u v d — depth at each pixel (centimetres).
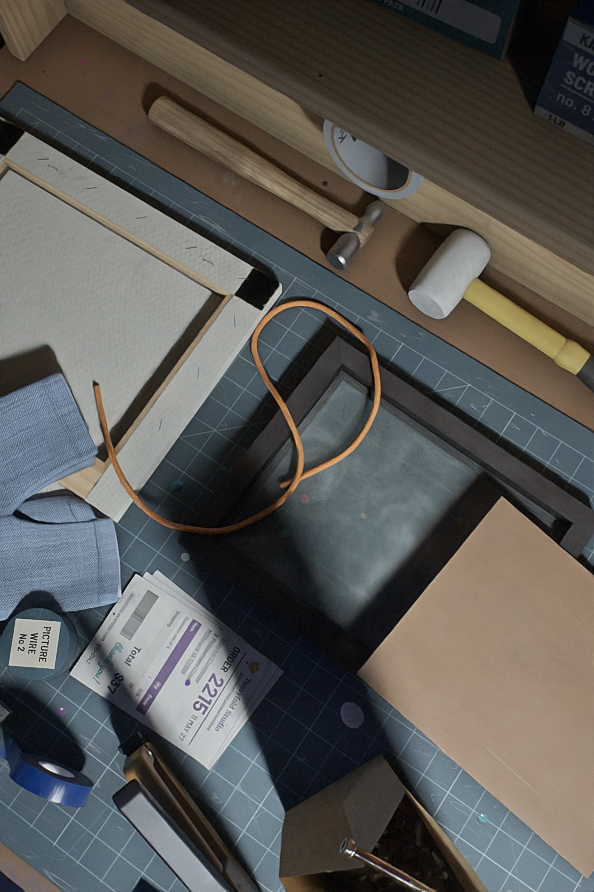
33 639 76.7
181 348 86.5
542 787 74.0
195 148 91.6
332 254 86.7
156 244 87.6
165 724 77.1
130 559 81.3
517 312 84.0
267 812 75.3
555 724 75.1
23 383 85.9
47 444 81.9
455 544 81.0
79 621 79.9
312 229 90.0
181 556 81.2
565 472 82.5
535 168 39.5
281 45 41.5
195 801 75.7
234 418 84.6
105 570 80.2
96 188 89.4
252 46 41.5
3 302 88.2
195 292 88.0
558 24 41.5
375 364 82.7
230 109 93.6
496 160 39.7
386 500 82.2
